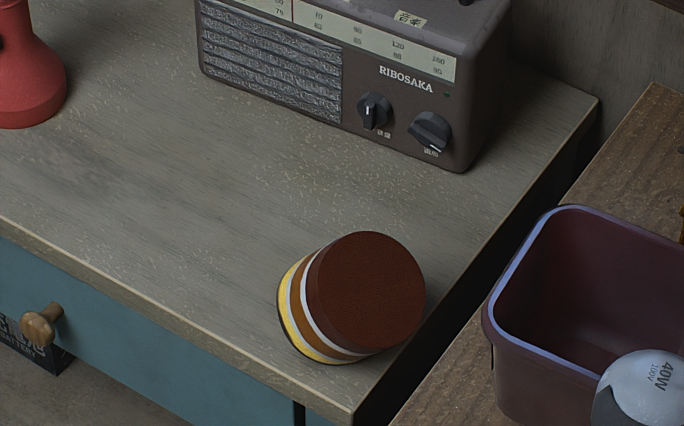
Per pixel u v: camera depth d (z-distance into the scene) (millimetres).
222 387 1414
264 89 1491
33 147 1477
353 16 1382
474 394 1254
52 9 1580
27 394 1854
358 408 1322
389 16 1373
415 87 1404
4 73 1459
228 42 1471
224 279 1392
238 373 1383
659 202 1367
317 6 1393
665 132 1413
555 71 1537
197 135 1487
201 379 1425
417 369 1483
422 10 1375
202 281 1391
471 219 1433
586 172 1386
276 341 1355
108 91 1518
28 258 1459
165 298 1380
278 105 1510
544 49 1527
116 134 1487
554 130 1495
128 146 1479
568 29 1495
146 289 1385
